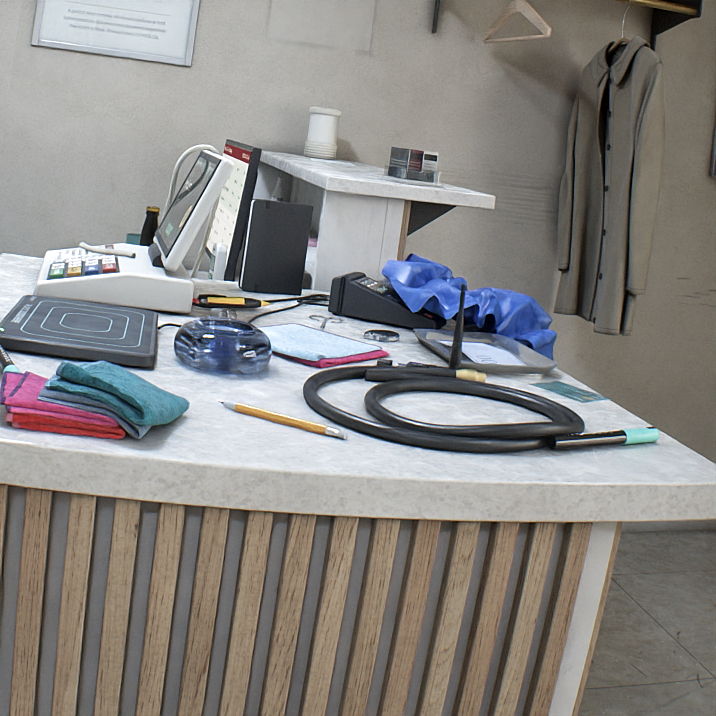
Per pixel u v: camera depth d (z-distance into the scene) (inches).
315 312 56.90
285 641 29.42
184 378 38.49
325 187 64.70
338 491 29.34
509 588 31.02
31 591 28.45
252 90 108.28
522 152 112.08
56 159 105.45
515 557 31.06
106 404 30.14
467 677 30.19
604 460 33.02
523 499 30.11
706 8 115.61
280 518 30.08
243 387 38.32
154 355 39.32
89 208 105.79
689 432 114.41
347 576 29.72
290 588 29.48
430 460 31.59
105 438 29.82
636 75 96.78
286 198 107.21
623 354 113.34
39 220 105.08
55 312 44.15
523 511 30.10
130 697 29.32
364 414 36.46
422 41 110.82
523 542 31.10
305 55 109.10
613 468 32.13
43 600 29.06
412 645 29.95
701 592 94.64
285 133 108.65
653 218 93.27
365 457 31.26
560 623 30.63
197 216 51.39
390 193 64.93
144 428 30.28
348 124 109.55
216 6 107.97
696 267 114.79
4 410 30.92
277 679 29.36
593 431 36.82
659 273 114.11
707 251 115.03
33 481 28.17
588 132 107.74
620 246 94.65
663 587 95.95
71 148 105.68
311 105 109.07
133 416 29.75
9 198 104.72
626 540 109.72
